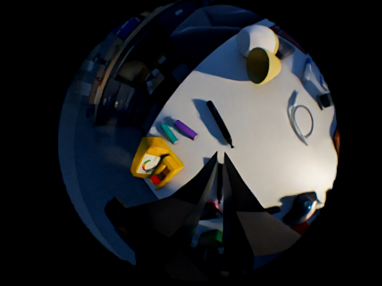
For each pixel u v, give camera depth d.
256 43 0.063
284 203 0.109
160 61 0.834
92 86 0.469
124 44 0.277
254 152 0.138
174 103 0.187
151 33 0.472
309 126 0.085
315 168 0.077
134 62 0.748
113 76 0.454
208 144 0.167
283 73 0.094
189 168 0.186
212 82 0.153
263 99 0.123
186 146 0.184
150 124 1.306
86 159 0.339
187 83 0.173
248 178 0.144
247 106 0.136
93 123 0.537
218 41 0.283
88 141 0.426
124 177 0.583
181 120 0.184
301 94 0.084
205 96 0.161
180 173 0.196
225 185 0.055
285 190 0.111
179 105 0.183
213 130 0.162
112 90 0.543
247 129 0.140
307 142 0.085
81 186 0.199
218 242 0.156
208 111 0.162
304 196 0.079
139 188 0.628
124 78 0.777
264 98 0.122
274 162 0.123
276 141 0.121
